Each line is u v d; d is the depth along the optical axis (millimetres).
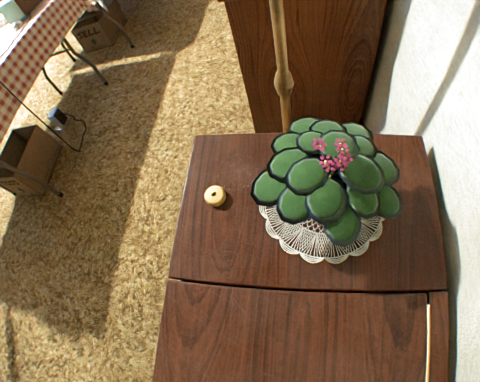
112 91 1800
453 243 386
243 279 426
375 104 868
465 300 329
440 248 379
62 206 1474
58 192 1451
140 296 1163
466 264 341
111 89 1815
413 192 426
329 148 352
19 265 1369
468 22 292
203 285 434
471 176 339
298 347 368
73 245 1340
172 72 1751
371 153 354
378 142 478
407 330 343
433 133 464
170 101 1626
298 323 383
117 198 1404
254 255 439
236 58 1680
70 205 1453
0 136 999
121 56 1977
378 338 349
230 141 540
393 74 665
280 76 598
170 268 456
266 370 362
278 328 385
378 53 779
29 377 1076
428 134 486
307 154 365
